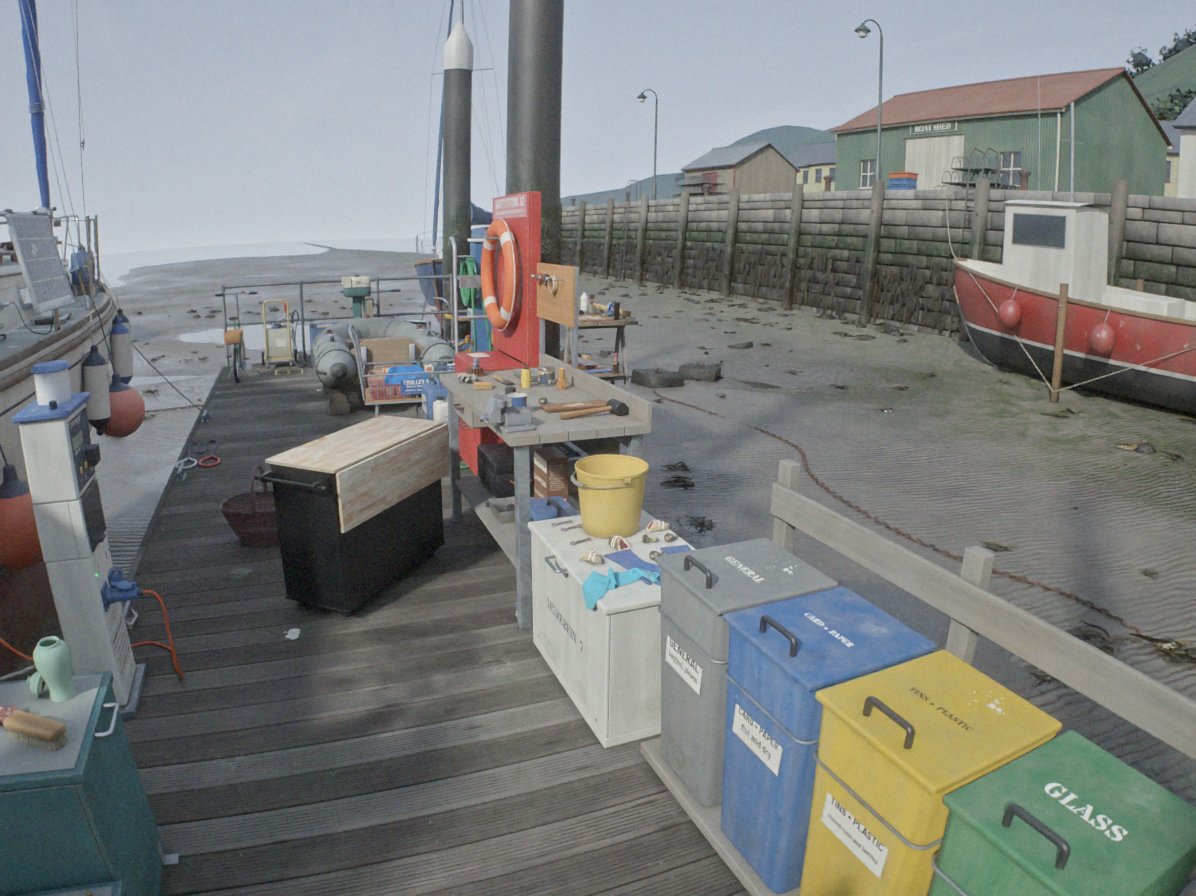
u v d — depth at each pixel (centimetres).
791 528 230.3
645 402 308.6
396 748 233.6
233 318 806.0
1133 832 102.3
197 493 459.2
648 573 242.5
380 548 329.1
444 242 1029.3
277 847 185.3
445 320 1059.9
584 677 249.5
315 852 185.5
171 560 360.0
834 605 185.7
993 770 126.7
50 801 123.7
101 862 131.1
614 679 232.6
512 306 432.5
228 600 323.6
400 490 332.9
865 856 137.9
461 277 483.6
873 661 159.8
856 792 140.2
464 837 196.9
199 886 166.9
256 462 527.5
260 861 179.3
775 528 233.8
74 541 214.2
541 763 230.4
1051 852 100.9
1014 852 102.2
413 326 794.9
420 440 344.9
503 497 394.5
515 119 507.4
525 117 504.1
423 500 360.9
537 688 271.7
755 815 178.5
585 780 223.2
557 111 512.7
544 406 330.0
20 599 383.8
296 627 305.0
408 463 337.1
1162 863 94.9
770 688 166.4
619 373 745.1
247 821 193.5
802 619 178.8
